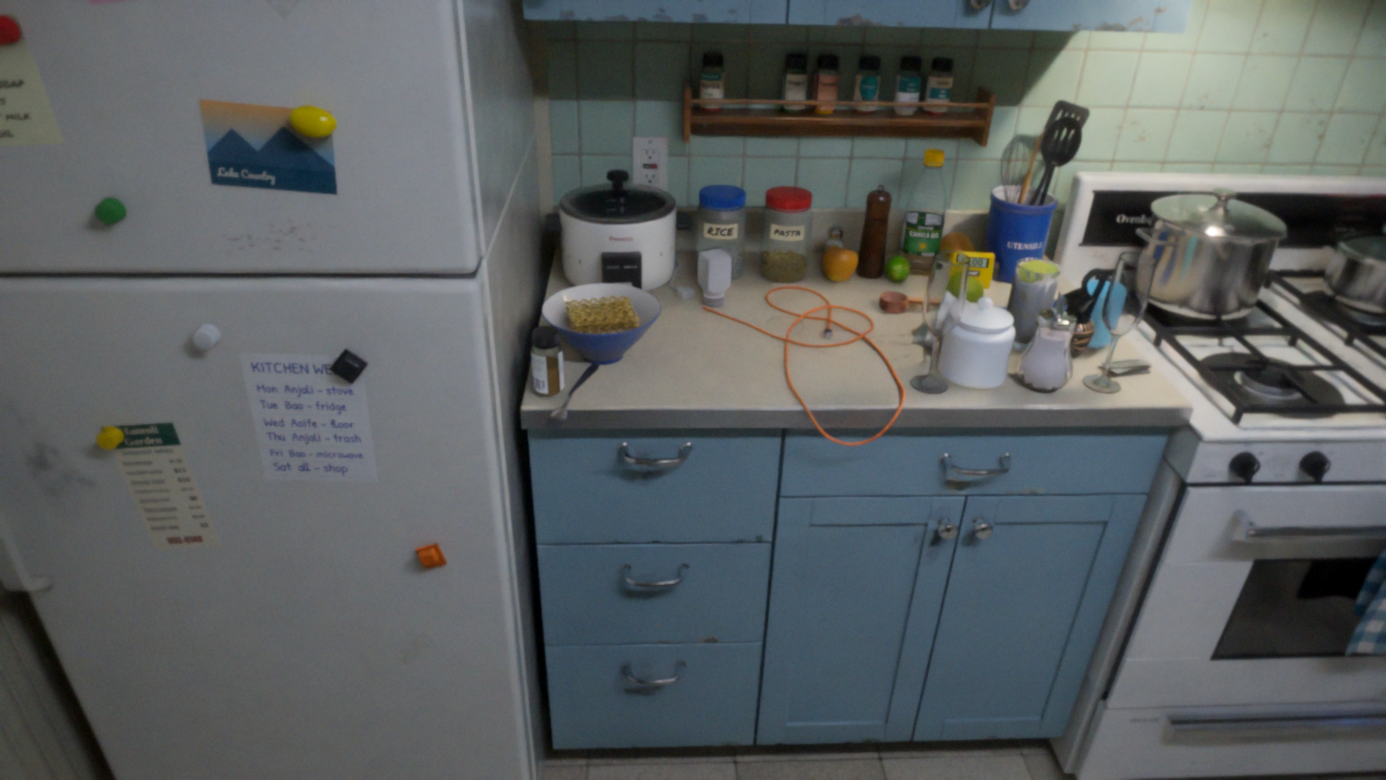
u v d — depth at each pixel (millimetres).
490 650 1420
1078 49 1732
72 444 1196
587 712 1730
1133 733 1723
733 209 1685
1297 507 1449
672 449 1431
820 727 1782
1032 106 1783
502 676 1450
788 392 1402
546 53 1696
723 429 1416
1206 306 1635
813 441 1435
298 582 1333
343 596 1350
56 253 1061
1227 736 1688
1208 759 1775
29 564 1295
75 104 977
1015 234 1731
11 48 944
